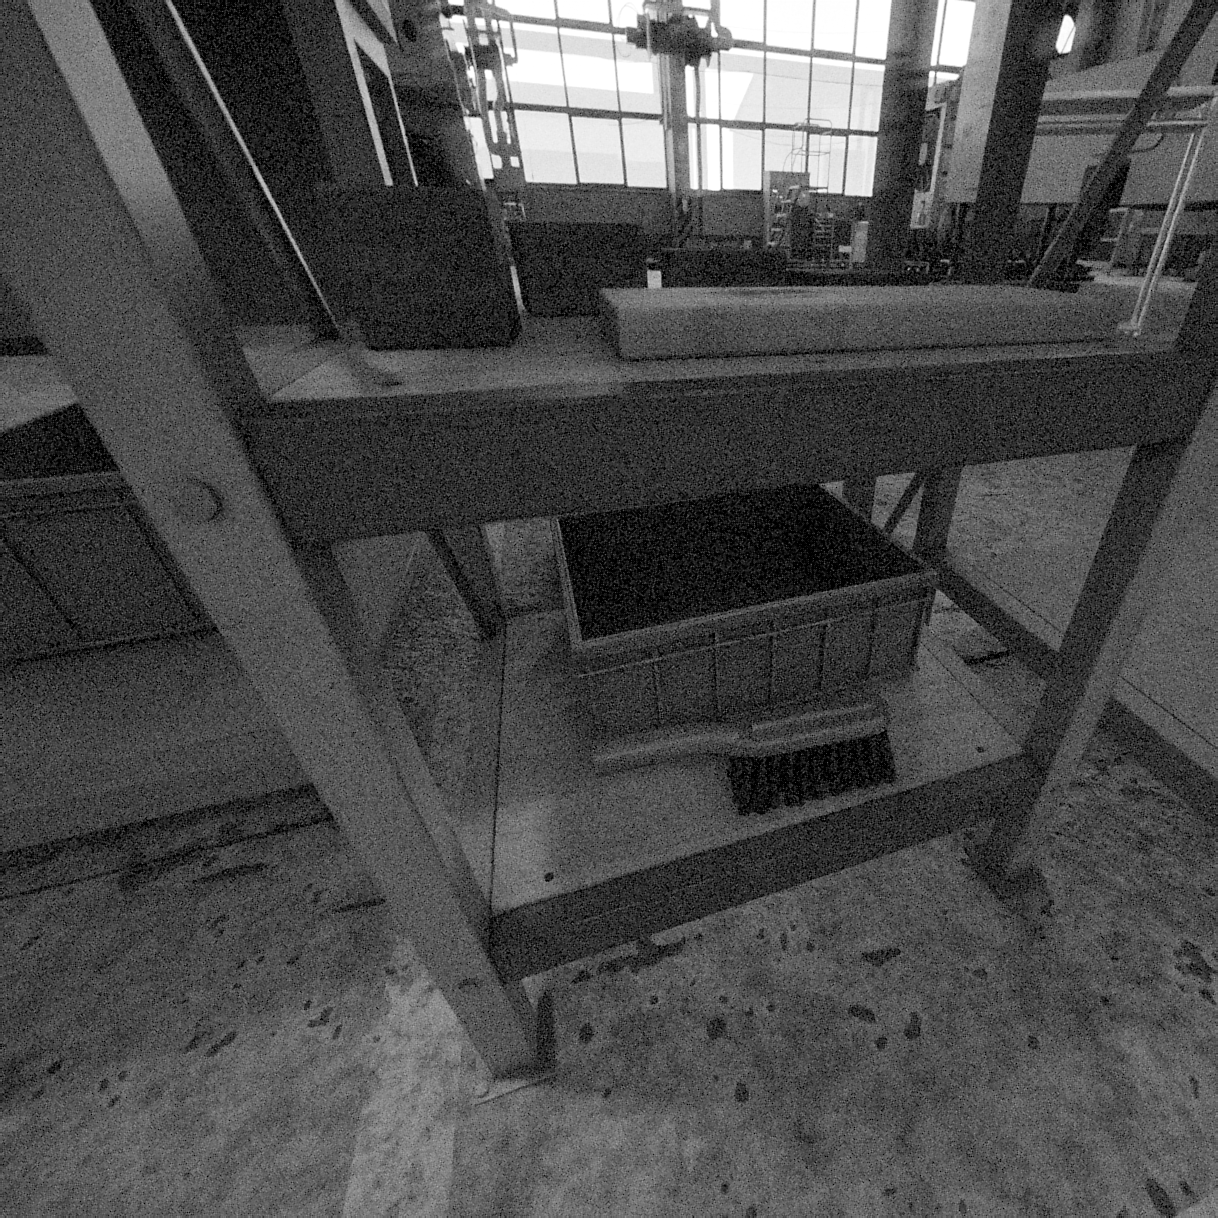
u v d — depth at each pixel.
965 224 9.375
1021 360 0.321
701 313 0.293
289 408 0.212
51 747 0.515
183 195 0.974
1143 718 0.566
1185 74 2.927
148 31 0.227
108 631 0.626
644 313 0.285
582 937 0.425
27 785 0.480
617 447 0.248
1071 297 0.370
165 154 0.944
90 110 0.156
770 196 13.422
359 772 0.284
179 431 0.192
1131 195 3.286
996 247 0.661
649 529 0.727
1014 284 4.737
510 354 0.310
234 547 0.215
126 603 0.619
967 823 0.538
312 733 0.265
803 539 0.825
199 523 0.208
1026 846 0.602
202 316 0.192
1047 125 2.158
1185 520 0.404
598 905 0.425
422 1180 0.429
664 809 0.495
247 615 0.229
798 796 0.507
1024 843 0.596
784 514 0.791
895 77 0.579
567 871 0.446
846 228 14.169
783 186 13.406
